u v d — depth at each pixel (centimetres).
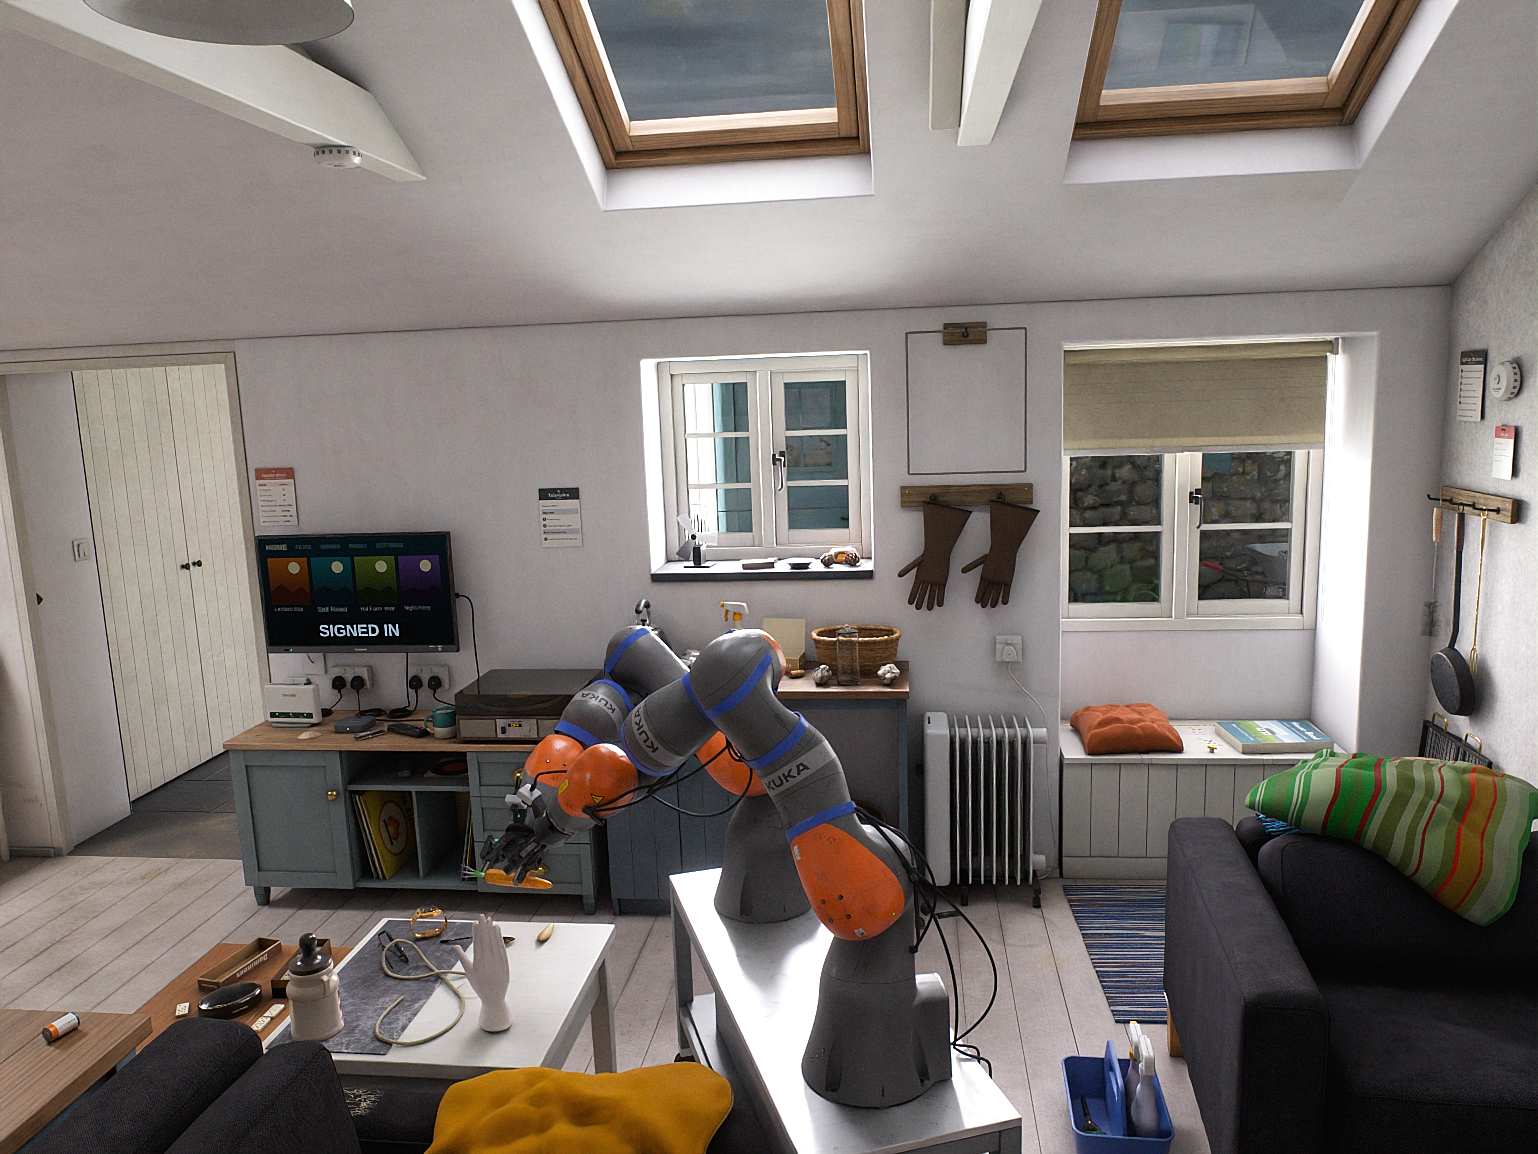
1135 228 329.8
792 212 326.5
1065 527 425.0
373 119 283.4
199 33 165.4
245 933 380.8
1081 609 429.5
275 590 408.1
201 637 563.1
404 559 399.9
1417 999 234.8
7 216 336.1
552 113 288.2
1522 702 316.1
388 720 405.5
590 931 250.0
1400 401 361.0
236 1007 243.6
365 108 279.2
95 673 477.3
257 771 389.0
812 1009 221.2
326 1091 165.6
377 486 408.7
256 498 415.3
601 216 330.5
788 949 245.3
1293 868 248.3
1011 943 355.7
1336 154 303.3
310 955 210.2
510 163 307.9
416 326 395.1
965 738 380.7
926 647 393.9
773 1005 223.1
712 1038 270.7
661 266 355.2
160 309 387.3
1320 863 246.7
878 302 372.9
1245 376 395.4
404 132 296.4
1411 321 356.5
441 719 381.0
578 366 392.1
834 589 394.4
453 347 396.4
